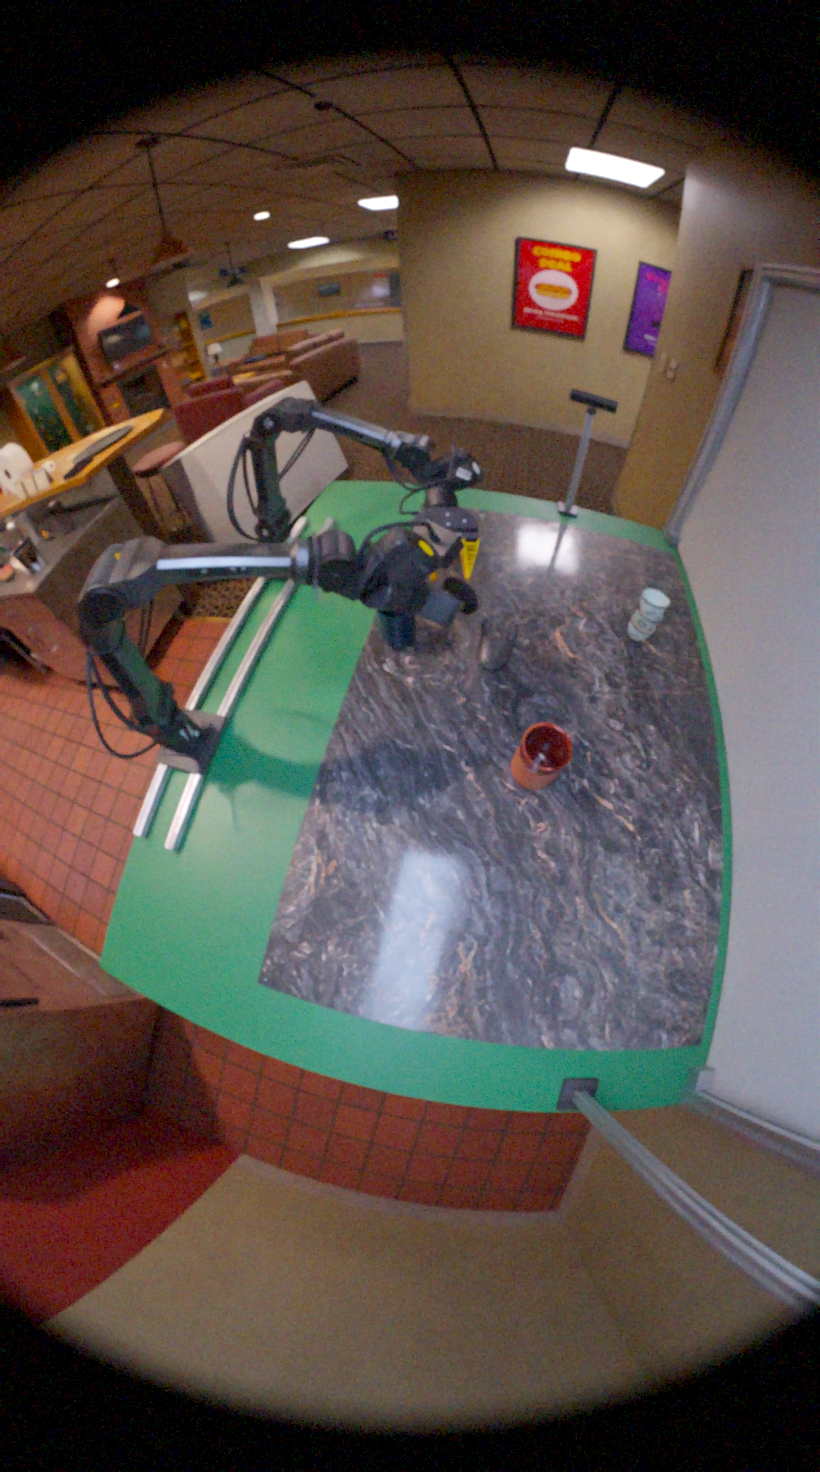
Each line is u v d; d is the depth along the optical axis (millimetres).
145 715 536
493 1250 520
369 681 770
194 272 2787
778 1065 274
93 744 1663
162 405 3922
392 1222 662
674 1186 151
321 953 560
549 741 641
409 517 1014
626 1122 753
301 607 871
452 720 727
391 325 5547
